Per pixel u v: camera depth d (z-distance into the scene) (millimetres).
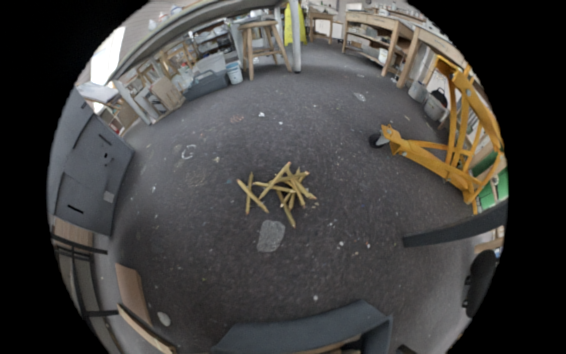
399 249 298
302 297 296
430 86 760
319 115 519
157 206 442
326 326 197
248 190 398
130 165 615
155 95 558
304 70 749
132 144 749
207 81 710
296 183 377
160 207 438
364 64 920
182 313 278
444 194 317
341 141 458
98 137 255
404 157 411
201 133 558
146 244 383
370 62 1020
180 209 423
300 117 521
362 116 508
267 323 263
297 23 331
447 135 454
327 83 643
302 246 348
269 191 413
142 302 262
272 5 315
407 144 339
